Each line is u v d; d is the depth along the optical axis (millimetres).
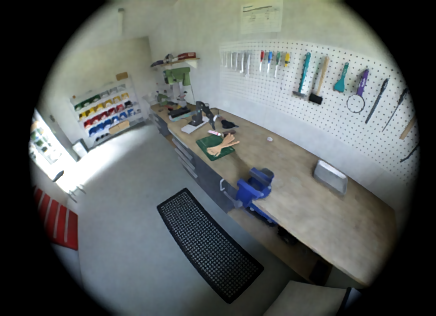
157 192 1631
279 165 834
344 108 562
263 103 1072
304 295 433
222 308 636
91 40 1041
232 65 1073
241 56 903
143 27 1521
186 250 1081
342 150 706
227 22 803
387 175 441
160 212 1396
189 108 1943
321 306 264
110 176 1786
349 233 412
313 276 661
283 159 880
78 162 2034
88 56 1392
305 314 287
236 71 1085
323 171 770
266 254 1043
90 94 1933
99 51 1527
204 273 901
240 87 1166
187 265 957
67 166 1892
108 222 1160
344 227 446
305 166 821
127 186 1662
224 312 604
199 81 1641
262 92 1016
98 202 1354
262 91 1010
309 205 588
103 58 1708
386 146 402
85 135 2276
